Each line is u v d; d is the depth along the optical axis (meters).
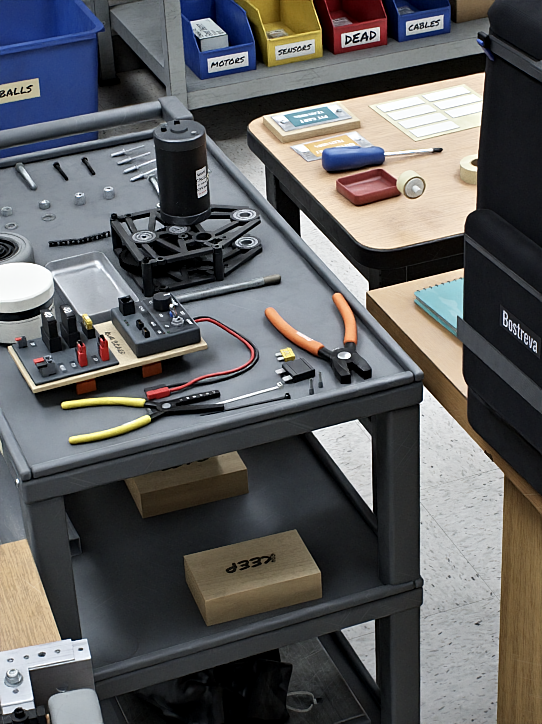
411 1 4.392
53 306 1.987
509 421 1.626
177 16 3.868
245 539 2.109
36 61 4.030
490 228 1.576
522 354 1.566
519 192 1.555
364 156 2.264
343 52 4.141
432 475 2.980
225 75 4.055
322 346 1.916
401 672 2.075
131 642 1.955
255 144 2.381
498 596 2.694
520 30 1.498
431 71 4.541
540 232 1.538
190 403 1.847
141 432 1.807
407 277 2.146
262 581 1.978
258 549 2.029
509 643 2.016
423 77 4.508
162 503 2.154
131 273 2.095
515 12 1.508
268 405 1.840
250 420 1.805
